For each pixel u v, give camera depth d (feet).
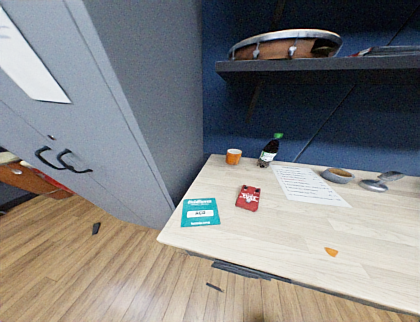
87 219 3.723
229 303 2.256
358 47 1.114
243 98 1.632
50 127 0.977
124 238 3.250
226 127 2.000
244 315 2.134
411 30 0.993
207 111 1.875
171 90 0.995
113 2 0.491
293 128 1.770
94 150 1.081
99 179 1.571
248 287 2.455
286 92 1.479
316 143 1.855
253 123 1.849
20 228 3.425
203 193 1.430
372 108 1.406
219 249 0.900
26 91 0.744
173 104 1.070
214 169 1.927
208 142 2.313
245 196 1.276
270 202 1.329
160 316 2.103
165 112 0.987
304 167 2.055
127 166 1.157
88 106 0.731
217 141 2.248
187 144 1.597
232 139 2.143
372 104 1.380
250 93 1.572
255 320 2.089
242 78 1.141
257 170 1.931
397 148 1.653
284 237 0.991
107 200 2.263
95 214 3.887
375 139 1.633
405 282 0.758
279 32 0.689
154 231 3.438
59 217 3.763
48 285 2.414
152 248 3.050
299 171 1.932
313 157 2.041
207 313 2.144
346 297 1.855
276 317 2.123
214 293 2.368
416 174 1.856
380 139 1.620
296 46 0.714
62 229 3.427
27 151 1.436
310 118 1.626
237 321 2.075
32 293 2.311
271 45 0.737
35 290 2.348
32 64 0.607
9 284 2.412
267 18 1.111
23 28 0.506
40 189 3.712
